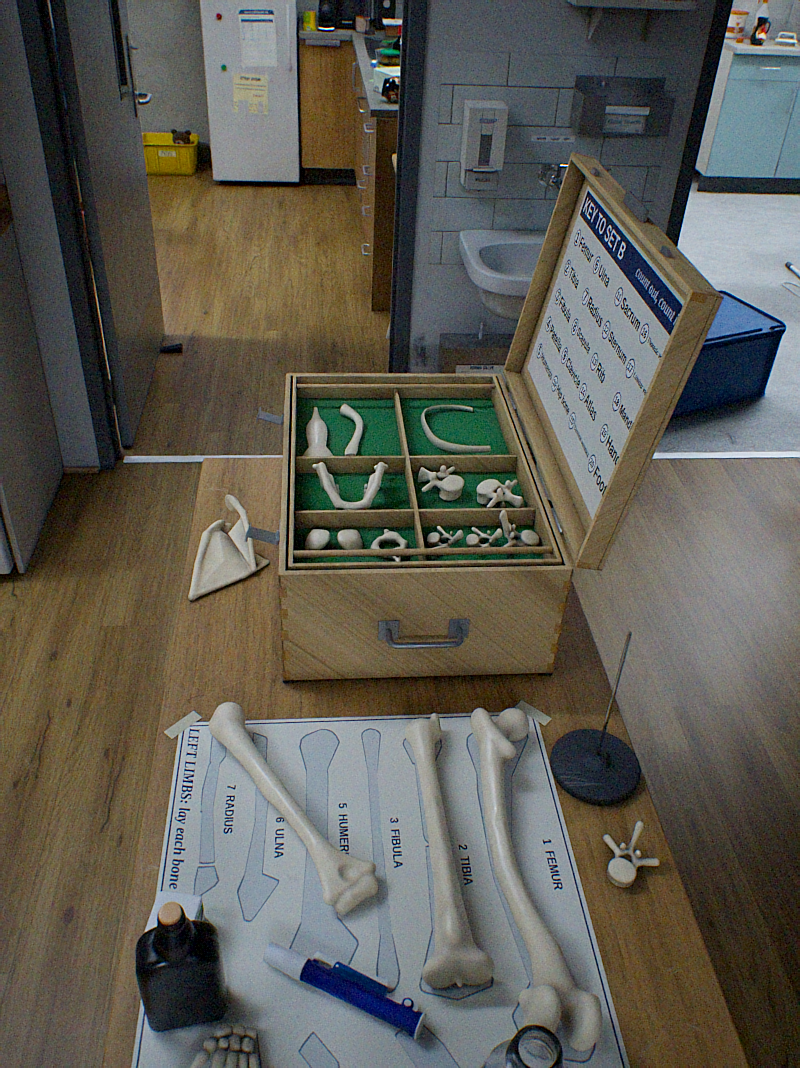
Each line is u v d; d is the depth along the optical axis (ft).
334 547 4.357
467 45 8.176
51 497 9.890
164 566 9.127
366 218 15.384
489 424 5.368
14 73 8.009
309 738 4.097
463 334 9.815
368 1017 3.129
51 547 9.290
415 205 8.967
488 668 4.423
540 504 4.462
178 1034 3.057
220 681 4.356
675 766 7.385
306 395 5.515
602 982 3.263
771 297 15.631
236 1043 2.960
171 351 12.914
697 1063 3.060
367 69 14.974
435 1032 3.099
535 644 4.352
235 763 3.967
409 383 5.525
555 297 5.116
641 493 10.573
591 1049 3.077
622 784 3.909
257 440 11.135
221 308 14.239
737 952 6.139
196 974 2.877
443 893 3.330
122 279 10.411
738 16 19.223
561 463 4.702
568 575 4.108
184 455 10.790
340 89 18.404
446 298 9.592
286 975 3.233
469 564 4.076
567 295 4.928
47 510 9.735
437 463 4.892
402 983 3.228
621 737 4.187
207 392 12.049
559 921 3.444
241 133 18.633
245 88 18.138
